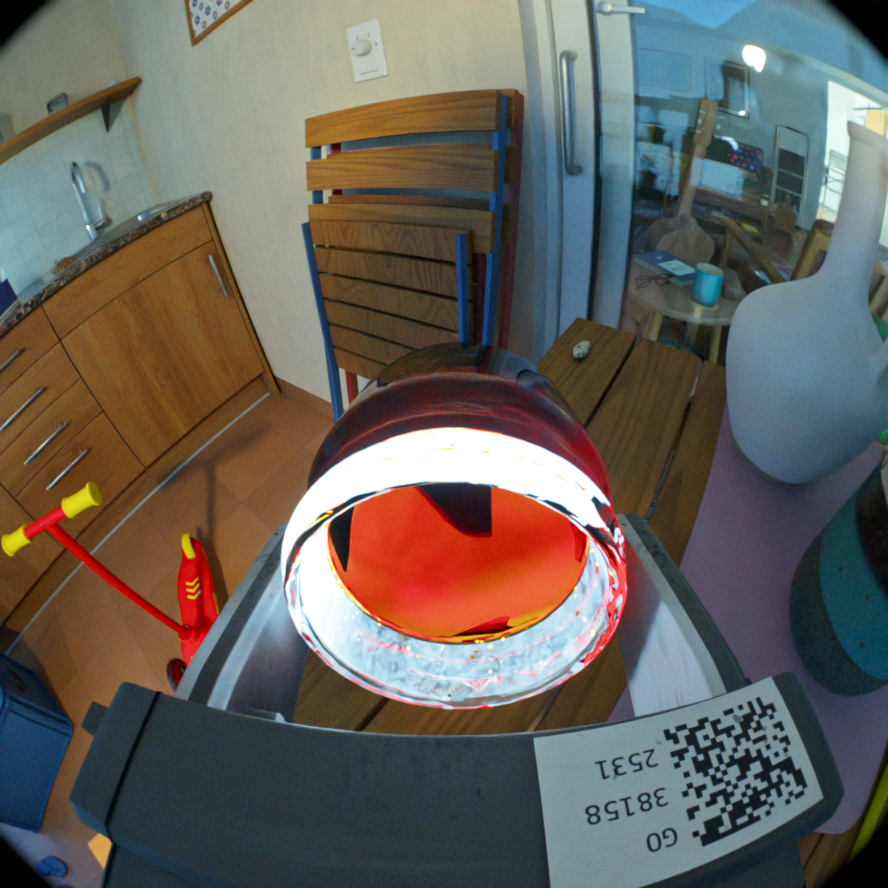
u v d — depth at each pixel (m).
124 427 1.180
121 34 0.700
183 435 1.462
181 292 1.187
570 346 0.481
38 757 0.557
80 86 0.744
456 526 0.089
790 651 0.203
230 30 0.578
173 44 0.673
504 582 0.095
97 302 0.949
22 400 0.825
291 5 0.479
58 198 0.956
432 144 0.608
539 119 0.507
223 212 1.126
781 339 0.226
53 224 0.992
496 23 0.387
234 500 1.351
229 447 1.544
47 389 0.894
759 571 0.253
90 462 1.098
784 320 0.227
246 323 1.456
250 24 0.548
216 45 0.630
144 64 0.789
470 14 0.391
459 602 0.099
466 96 0.439
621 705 0.213
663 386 0.416
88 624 1.015
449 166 0.515
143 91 0.901
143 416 1.232
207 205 1.155
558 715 0.220
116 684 0.873
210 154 0.959
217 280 1.282
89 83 0.769
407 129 0.517
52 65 0.559
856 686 0.135
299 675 0.083
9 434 0.807
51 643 0.946
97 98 0.750
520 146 0.509
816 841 0.087
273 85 0.667
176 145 1.022
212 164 0.987
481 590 0.096
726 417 0.368
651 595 0.072
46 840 0.374
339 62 0.558
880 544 0.128
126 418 1.176
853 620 0.139
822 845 0.080
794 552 0.255
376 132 0.548
